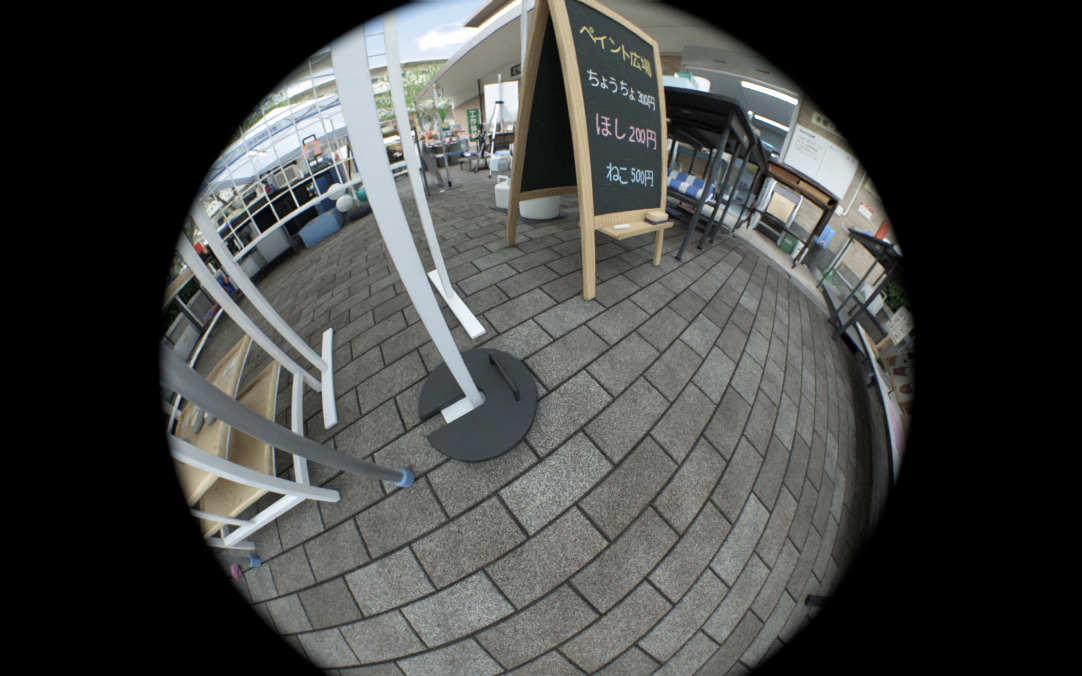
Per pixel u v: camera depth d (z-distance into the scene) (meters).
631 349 0.511
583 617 0.198
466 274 0.697
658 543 0.267
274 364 0.279
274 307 0.704
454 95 4.353
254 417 0.083
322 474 0.306
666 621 0.170
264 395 0.244
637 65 0.221
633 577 0.235
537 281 0.667
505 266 0.722
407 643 0.137
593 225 0.470
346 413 0.398
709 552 0.237
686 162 2.884
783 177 0.750
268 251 0.948
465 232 0.928
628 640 0.159
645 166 0.456
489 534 0.288
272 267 1.212
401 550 0.252
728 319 0.603
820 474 0.254
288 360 0.318
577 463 0.362
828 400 0.384
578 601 0.217
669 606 0.188
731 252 1.005
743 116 0.234
